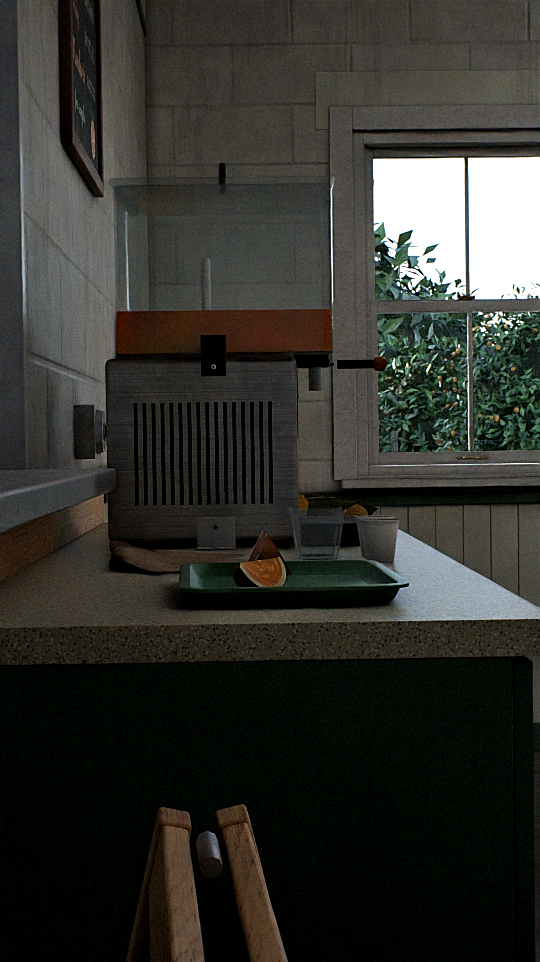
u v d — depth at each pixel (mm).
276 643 1394
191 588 1511
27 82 2259
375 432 5257
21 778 1393
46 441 2414
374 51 5161
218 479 2364
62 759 1393
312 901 1401
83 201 3044
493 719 1400
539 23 5169
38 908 1396
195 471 2363
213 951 1400
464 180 5287
